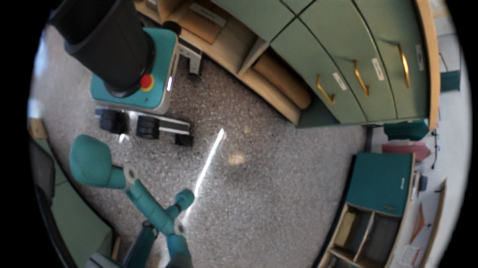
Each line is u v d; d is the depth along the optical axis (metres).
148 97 0.309
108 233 0.345
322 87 0.461
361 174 1.175
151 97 0.313
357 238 1.139
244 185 0.835
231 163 0.809
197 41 0.647
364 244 0.793
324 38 0.300
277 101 0.832
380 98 0.317
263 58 0.688
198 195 0.717
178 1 0.563
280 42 0.394
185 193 0.167
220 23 0.686
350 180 1.316
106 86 0.241
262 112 0.909
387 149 1.077
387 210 0.723
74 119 0.359
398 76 0.214
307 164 1.063
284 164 0.965
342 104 0.466
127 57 0.196
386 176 0.883
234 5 0.340
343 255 0.934
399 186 0.701
